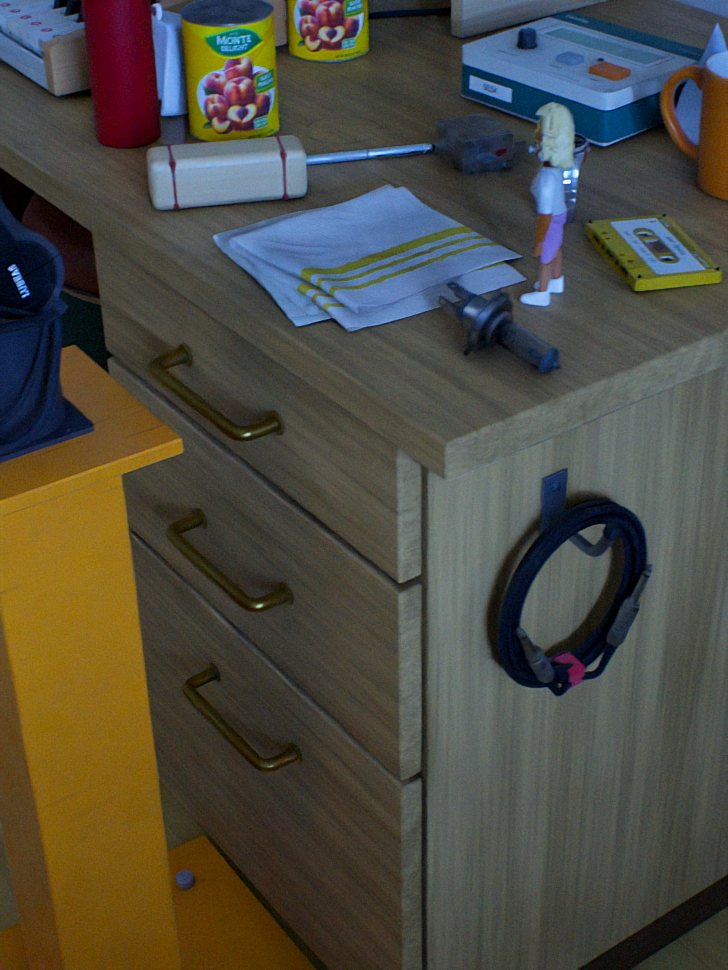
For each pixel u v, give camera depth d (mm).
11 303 1017
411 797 1219
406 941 1300
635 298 1114
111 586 1153
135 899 1315
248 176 1246
